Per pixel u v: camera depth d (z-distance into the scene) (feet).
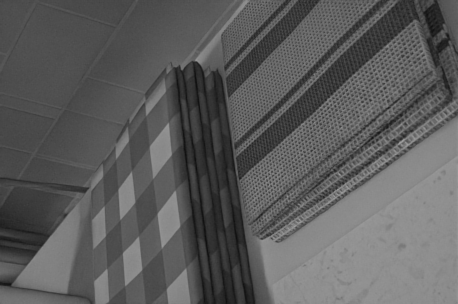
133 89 2.429
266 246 1.448
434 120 1.093
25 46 2.202
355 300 1.178
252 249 1.489
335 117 1.218
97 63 2.301
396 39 1.125
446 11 1.155
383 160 1.177
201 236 1.476
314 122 1.266
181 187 1.532
